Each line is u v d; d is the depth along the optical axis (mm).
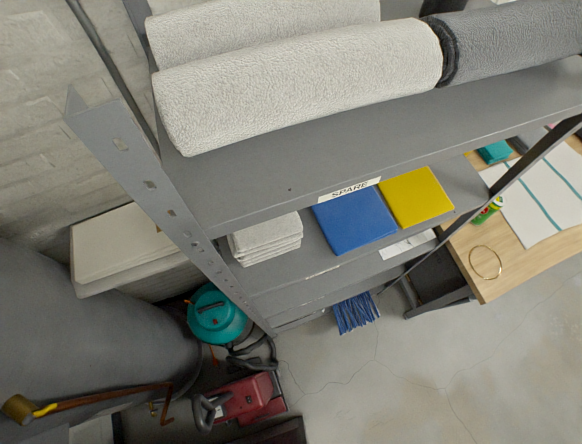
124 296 1127
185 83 281
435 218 741
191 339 1661
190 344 1614
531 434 1476
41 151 617
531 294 1848
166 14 355
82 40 466
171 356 1318
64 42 455
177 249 809
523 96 425
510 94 426
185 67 293
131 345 973
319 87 310
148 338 1117
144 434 1520
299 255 704
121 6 444
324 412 1577
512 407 1537
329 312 1724
